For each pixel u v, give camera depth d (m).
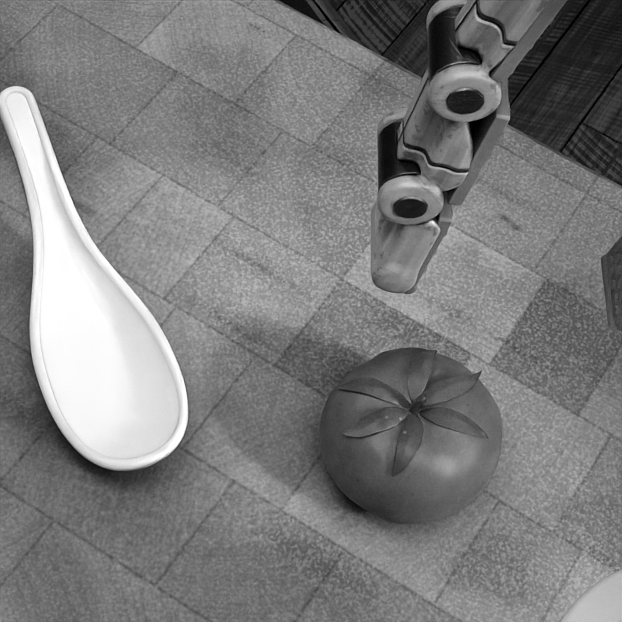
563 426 0.513
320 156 0.563
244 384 0.508
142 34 0.585
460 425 0.457
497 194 0.563
